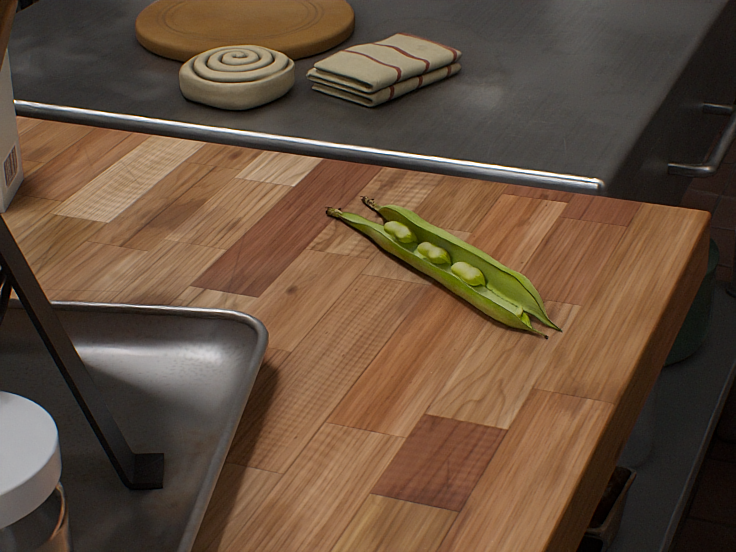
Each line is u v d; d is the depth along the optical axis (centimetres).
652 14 144.8
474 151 118.2
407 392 86.7
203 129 123.8
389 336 92.2
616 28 141.7
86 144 118.3
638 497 193.0
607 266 99.3
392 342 91.5
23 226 106.2
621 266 99.2
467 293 94.2
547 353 90.1
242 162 114.8
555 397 85.9
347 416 84.7
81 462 80.8
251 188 110.7
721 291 238.5
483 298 93.1
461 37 140.5
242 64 127.4
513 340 91.4
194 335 90.3
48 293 97.7
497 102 126.7
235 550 74.7
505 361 89.4
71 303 91.1
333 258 101.0
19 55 138.9
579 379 87.5
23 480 56.8
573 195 108.6
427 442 82.4
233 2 146.0
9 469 57.3
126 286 98.3
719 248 306.3
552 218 105.5
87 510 77.1
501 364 89.1
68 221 106.7
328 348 91.1
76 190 111.1
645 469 198.2
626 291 96.3
